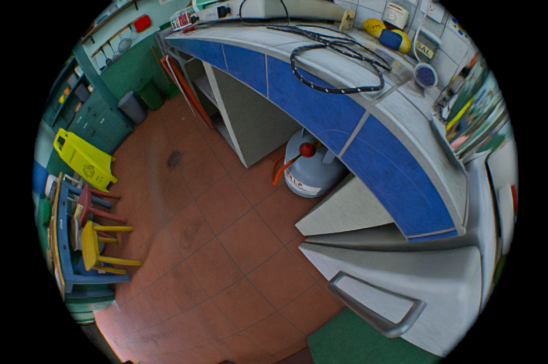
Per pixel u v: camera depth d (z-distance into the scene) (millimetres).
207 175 972
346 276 243
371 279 137
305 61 84
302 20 205
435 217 60
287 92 124
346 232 345
